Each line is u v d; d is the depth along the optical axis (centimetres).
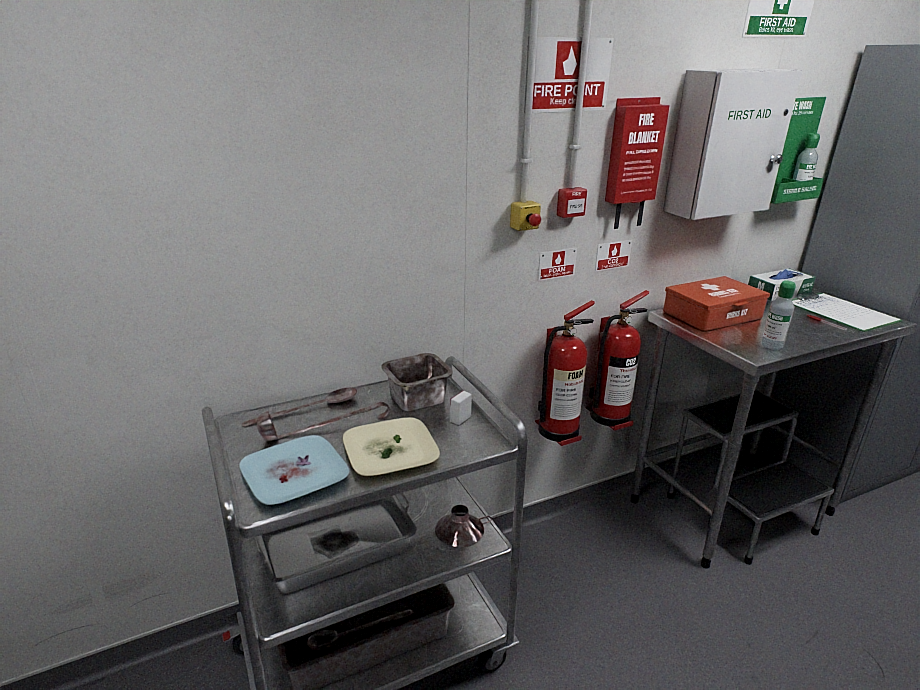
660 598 226.2
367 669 178.1
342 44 155.4
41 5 128.4
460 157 181.3
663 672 199.9
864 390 253.9
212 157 152.7
